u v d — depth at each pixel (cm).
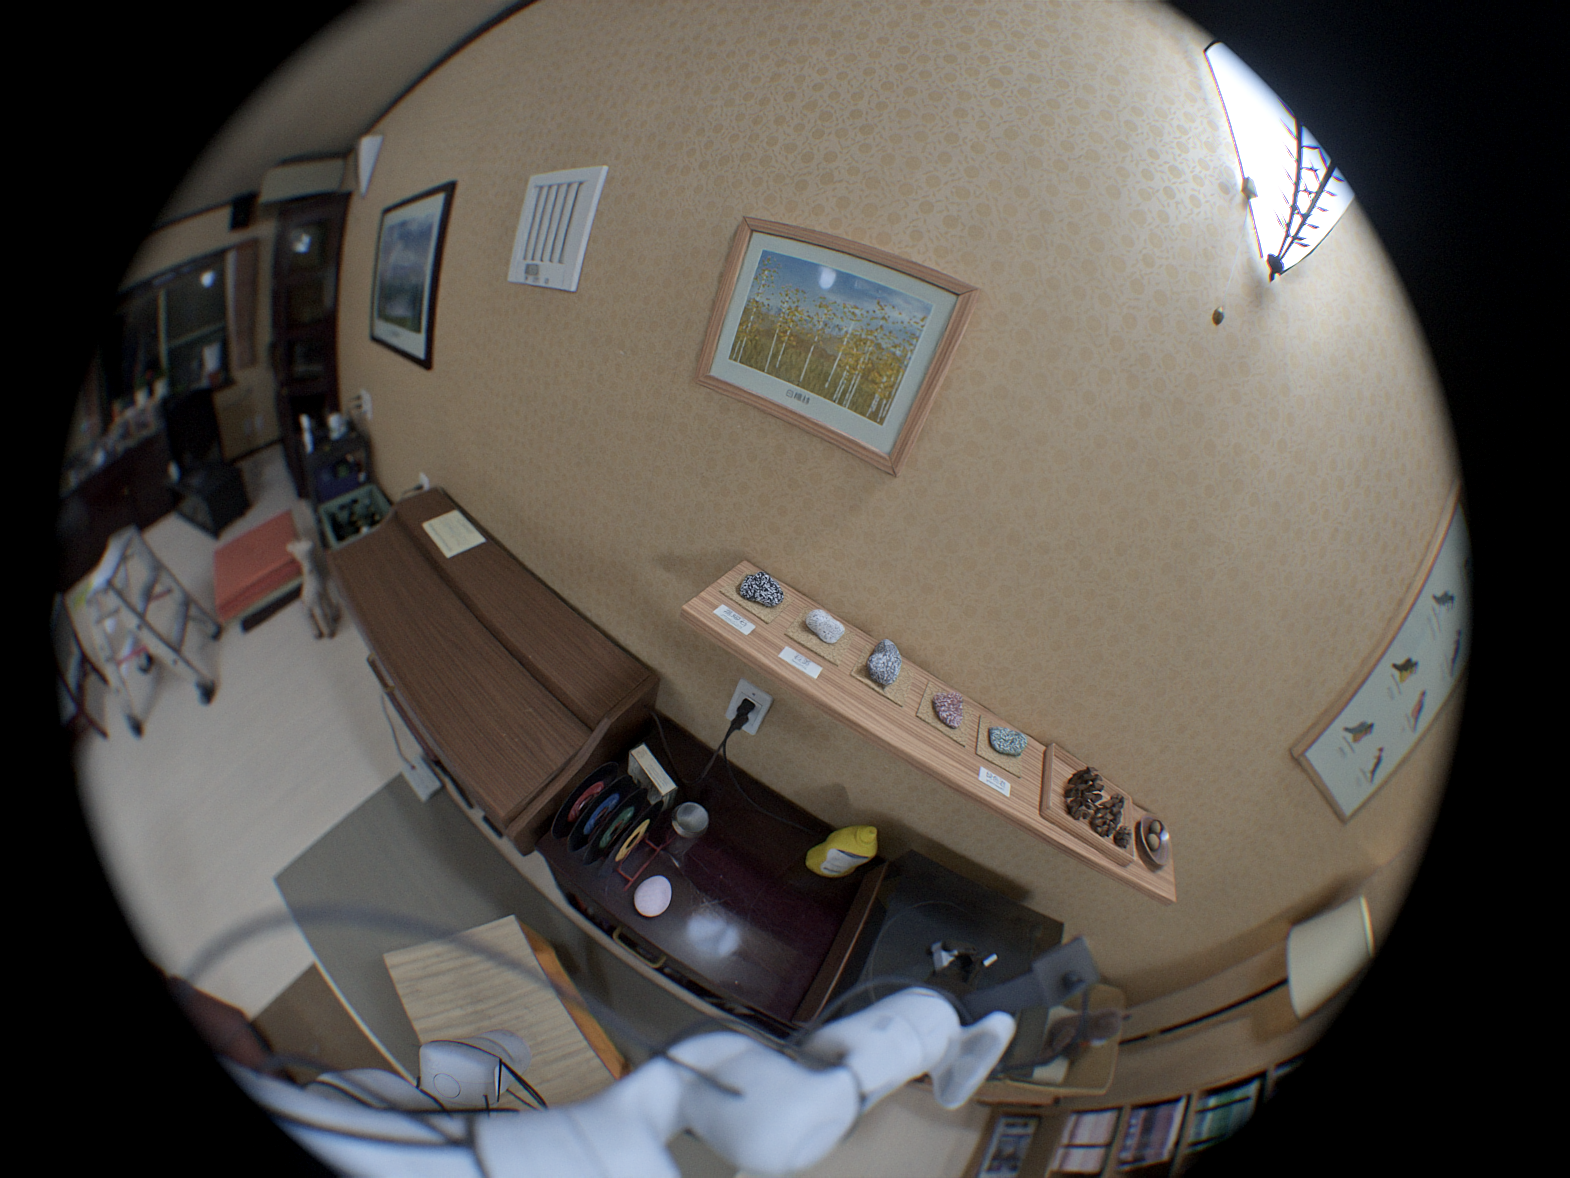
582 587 90.9
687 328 53.7
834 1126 9.3
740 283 46.0
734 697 80.2
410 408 106.8
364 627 71.4
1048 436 38.9
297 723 101.4
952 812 68.0
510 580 92.8
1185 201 16.2
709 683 83.2
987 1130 55.2
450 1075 16.7
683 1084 12.1
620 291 55.4
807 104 30.4
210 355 100.1
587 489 77.1
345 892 72.2
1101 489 37.9
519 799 61.9
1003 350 37.3
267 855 60.5
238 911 37.3
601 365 63.3
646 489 70.0
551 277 58.1
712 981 53.7
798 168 36.2
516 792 62.6
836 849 68.2
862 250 37.3
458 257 68.3
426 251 71.0
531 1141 5.5
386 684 96.3
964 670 56.2
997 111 22.0
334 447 127.3
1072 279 29.5
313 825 80.7
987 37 15.0
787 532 60.8
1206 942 44.9
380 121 55.7
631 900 61.3
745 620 55.5
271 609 120.7
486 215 59.1
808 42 24.0
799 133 33.3
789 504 58.8
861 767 73.7
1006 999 18.2
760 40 25.4
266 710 94.9
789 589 63.6
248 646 105.2
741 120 34.5
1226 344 21.9
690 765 86.6
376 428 133.6
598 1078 37.4
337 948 56.5
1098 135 17.6
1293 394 18.0
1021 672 51.9
